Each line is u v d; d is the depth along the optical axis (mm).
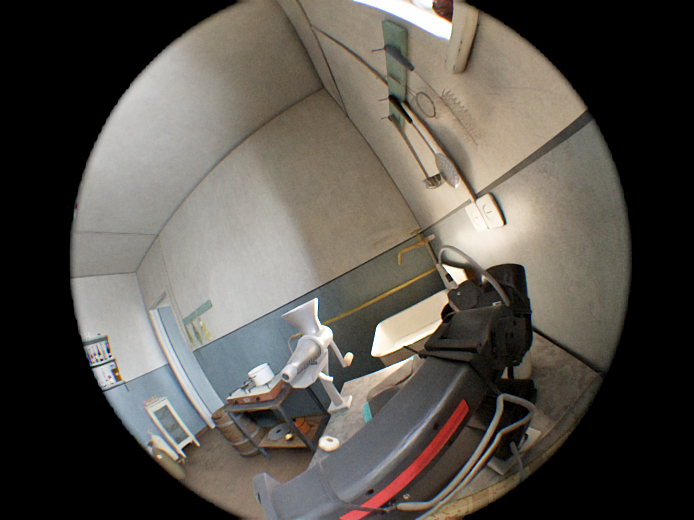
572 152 119
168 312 2358
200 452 1238
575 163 124
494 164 311
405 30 218
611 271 104
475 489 107
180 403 1803
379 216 1398
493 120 237
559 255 232
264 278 1579
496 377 128
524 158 222
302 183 1495
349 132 1416
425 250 1347
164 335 2104
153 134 843
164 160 1146
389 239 1390
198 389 2135
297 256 1517
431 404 107
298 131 1494
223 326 1696
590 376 116
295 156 1502
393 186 1372
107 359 887
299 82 1269
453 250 220
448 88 281
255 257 1590
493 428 95
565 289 234
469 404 111
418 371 150
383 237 1398
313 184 1479
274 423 1652
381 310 1414
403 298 1384
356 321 1449
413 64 309
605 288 121
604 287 124
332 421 475
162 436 1094
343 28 381
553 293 277
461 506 82
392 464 77
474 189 443
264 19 531
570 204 167
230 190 1633
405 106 482
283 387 1283
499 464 126
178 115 886
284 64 1020
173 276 1846
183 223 1783
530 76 102
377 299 1358
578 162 117
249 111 1310
